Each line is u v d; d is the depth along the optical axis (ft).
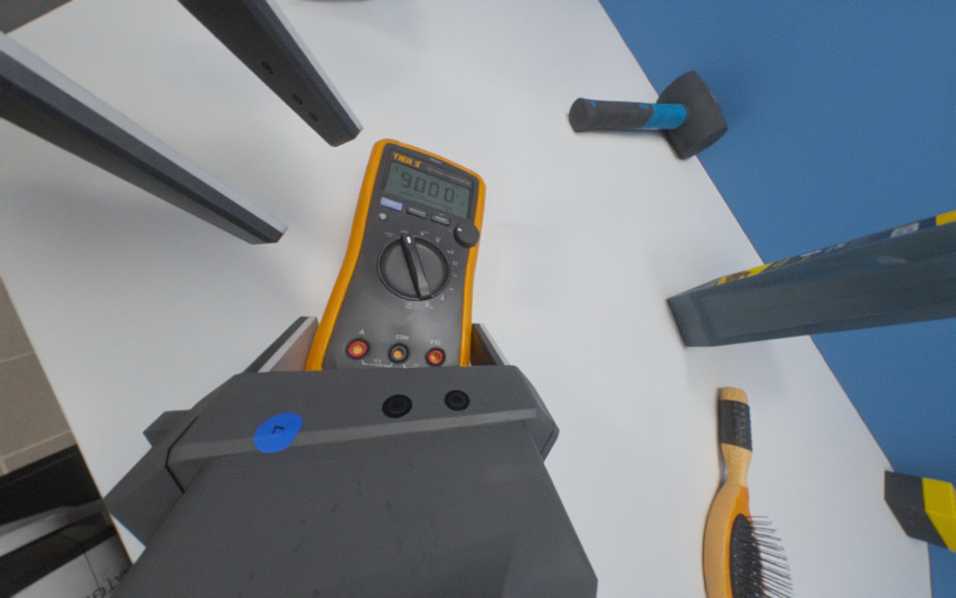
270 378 0.218
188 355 0.397
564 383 0.669
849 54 0.992
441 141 0.727
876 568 1.037
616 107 1.012
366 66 0.693
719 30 1.219
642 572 0.609
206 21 0.256
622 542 0.610
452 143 0.742
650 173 1.191
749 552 0.676
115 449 0.344
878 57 0.950
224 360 0.413
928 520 1.144
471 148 0.767
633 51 1.505
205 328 0.414
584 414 0.667
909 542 1.221
